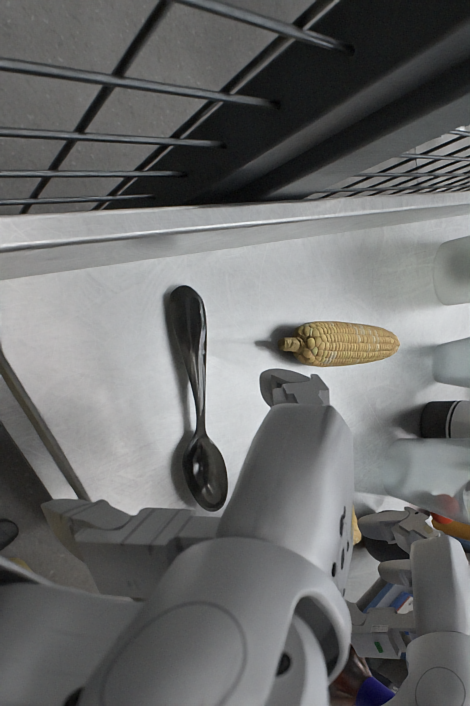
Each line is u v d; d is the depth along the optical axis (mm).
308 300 417
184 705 65
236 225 249
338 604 104
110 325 283
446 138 2031
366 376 514
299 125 190
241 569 92
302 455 128
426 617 242
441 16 137
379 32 151
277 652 78
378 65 156
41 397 261
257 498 120
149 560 133
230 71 1158
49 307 255
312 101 180
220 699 66
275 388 220
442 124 199
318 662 81
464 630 230
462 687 193
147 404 313
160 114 1044
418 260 553
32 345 252
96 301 274
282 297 391
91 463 291
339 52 155
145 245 234
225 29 1126
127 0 947
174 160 257
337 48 153
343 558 140
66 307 262
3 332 241
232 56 1155
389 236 496
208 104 182
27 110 854
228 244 313
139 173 236
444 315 635
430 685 199
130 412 304
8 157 845
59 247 187
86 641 83
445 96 171
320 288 426
